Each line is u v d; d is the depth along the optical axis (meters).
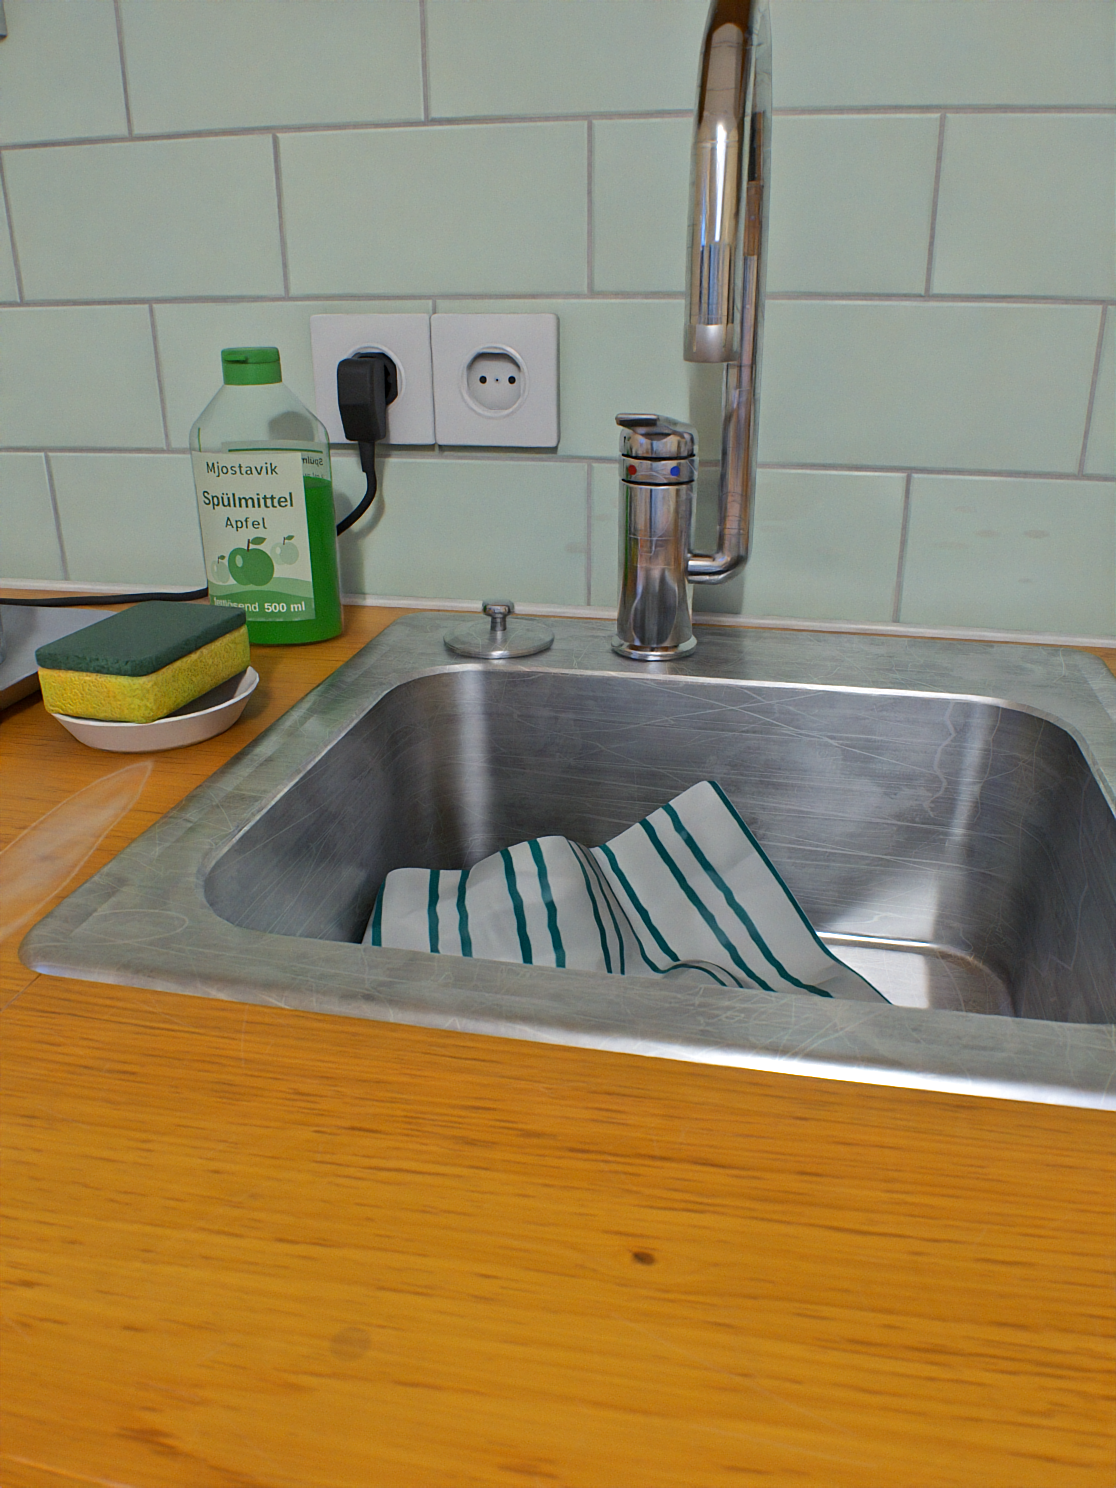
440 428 0.734
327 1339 0.248
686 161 0.654
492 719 0.672
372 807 0.611
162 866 0.443
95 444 0.802
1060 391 0.659
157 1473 0.218
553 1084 0.327
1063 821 0.562
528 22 0.642
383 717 0.626
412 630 0.726
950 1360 0.241
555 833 0.687
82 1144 0.304
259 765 0.532
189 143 0.708
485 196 0.684
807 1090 0.324
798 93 0.628
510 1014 0.352
